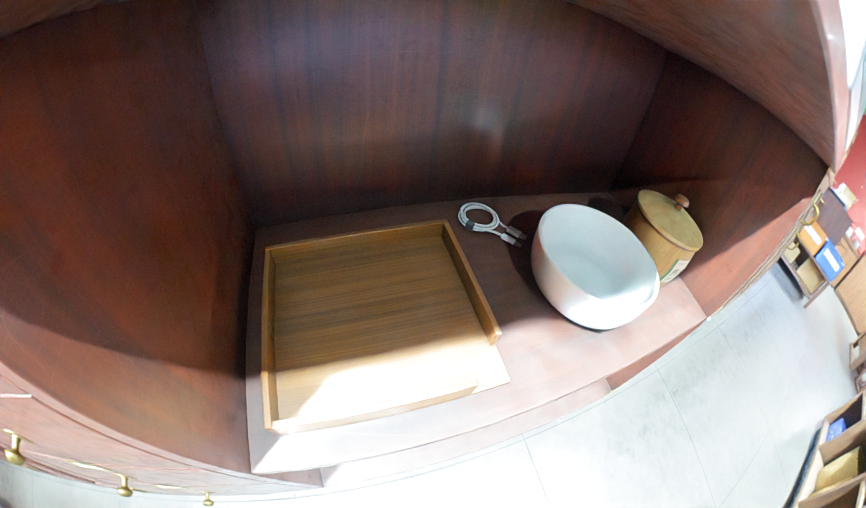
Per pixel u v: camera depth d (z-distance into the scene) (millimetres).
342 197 476
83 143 87
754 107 230
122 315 126
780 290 1215
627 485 609
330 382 318
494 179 530
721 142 320
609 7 202
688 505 531
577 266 446
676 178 442
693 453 639
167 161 190
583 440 704
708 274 408
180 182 215
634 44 341
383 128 402
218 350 260
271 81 301
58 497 330
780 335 952
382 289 402
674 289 455
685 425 706
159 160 176
